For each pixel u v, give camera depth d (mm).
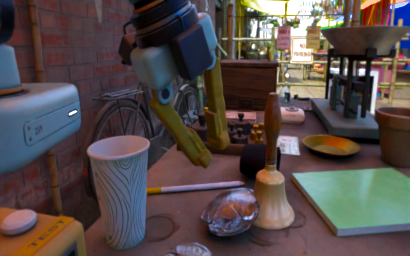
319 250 338
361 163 596
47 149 410
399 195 440
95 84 1973
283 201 393
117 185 315
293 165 589
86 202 1926
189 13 250
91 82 1928
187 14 248
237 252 336
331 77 1010
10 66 411
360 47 666
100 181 316
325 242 352
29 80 1423
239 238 361
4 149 335
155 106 272
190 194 473
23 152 355
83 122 1860
